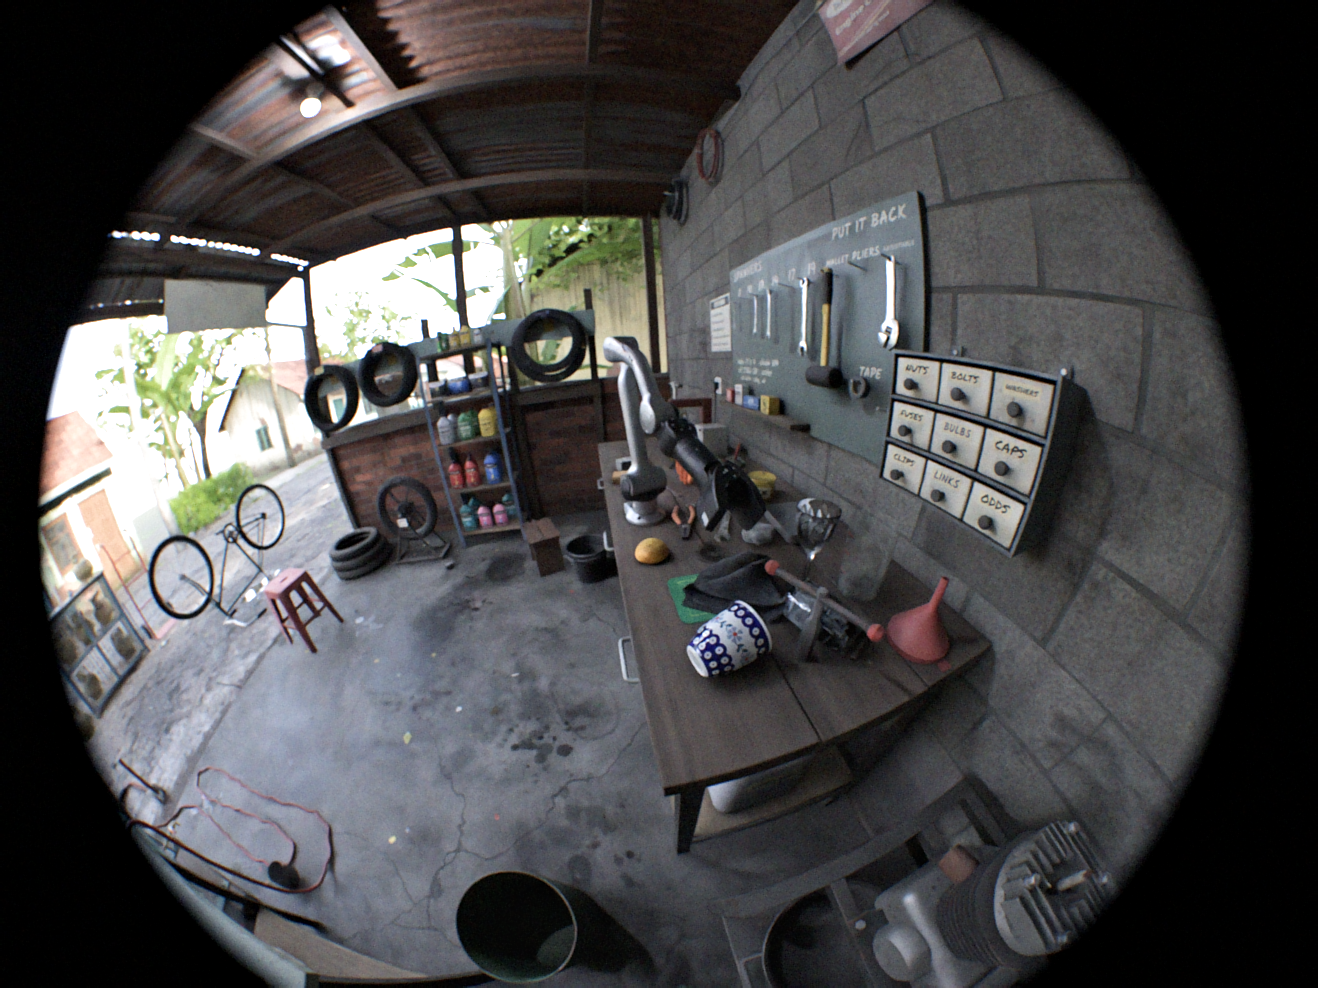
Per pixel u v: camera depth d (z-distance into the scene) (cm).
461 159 103.6
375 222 133.9
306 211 87.4
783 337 95.8
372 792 78.0
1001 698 35.8
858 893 35.9
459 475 228.6
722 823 66.2
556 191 162.5
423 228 168.8
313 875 38.1
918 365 39.7
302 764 76.9
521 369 218.8
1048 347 23.8
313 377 169.1
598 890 61.2
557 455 271.9
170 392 240.2
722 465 61.7
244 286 94.7
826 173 52.5
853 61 22.0
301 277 147.8
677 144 111.8
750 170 81.4
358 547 210.6
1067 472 25.0
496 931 39.8
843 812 74.5
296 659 130.7
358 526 257.5
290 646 138.8
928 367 37.9
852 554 69.1
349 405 193.6
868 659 43.2
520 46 37.4
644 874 66.2
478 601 191.2
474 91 55.8
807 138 51.0
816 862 61.6
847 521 84.5
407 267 312.5
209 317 74.0
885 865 41.0
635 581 67.1
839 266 62.1
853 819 71.2
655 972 37.1
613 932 48.8
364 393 191.4
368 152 69.0
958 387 33.5
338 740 94.1
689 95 72.1
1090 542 22.0
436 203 138.4
